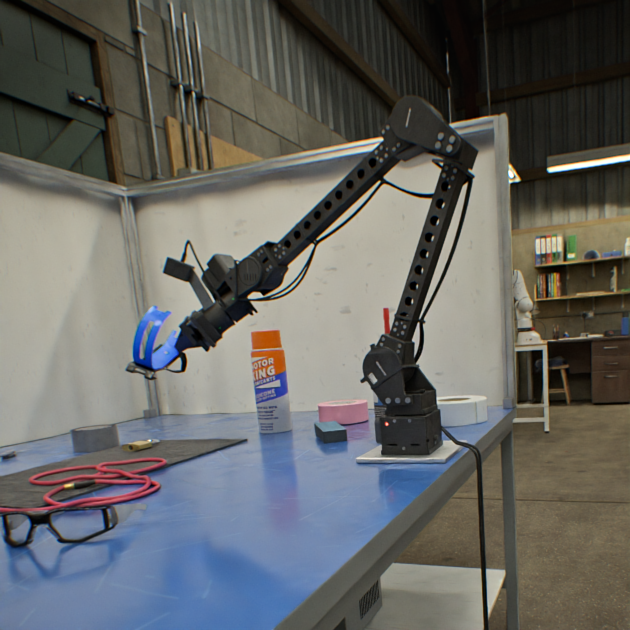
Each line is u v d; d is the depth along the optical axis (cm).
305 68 400.8
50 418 171.6
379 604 156.8
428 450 103.7
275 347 145.7
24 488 102.1
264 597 52.2
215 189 187.3
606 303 704.4
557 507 310.1
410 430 103.9
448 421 138.7
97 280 187.8
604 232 690.9
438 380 176.2
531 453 445.9
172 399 208.9
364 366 106.5
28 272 165.6
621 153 610.9
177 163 252.2
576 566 233.3
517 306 528.7
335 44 426.2
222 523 75.1
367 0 500.1
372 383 106.5
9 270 160.1
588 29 675.6
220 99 282.6
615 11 663.4
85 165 214.0
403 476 93.1
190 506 84.3
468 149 94.9
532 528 280.7
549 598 207.7
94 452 135.3
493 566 239.2
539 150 716.7
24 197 165.0
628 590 209.4
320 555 61.4
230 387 198.0
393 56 557.4
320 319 184.3
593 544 255.0
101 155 220.7
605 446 451.7
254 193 183.2
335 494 85.2
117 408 195.2
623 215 698.8
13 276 161.3
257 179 181.8
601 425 543.6
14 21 189.1
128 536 72.5
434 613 152.6
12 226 161.2
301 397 190.1
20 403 162.9
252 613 49.2
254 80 309.1
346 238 176.6
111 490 97.9
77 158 208.5
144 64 233.9
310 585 54.0
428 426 104.0
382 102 531.2
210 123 275.5
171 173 251.3
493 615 198.3
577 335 722.2
